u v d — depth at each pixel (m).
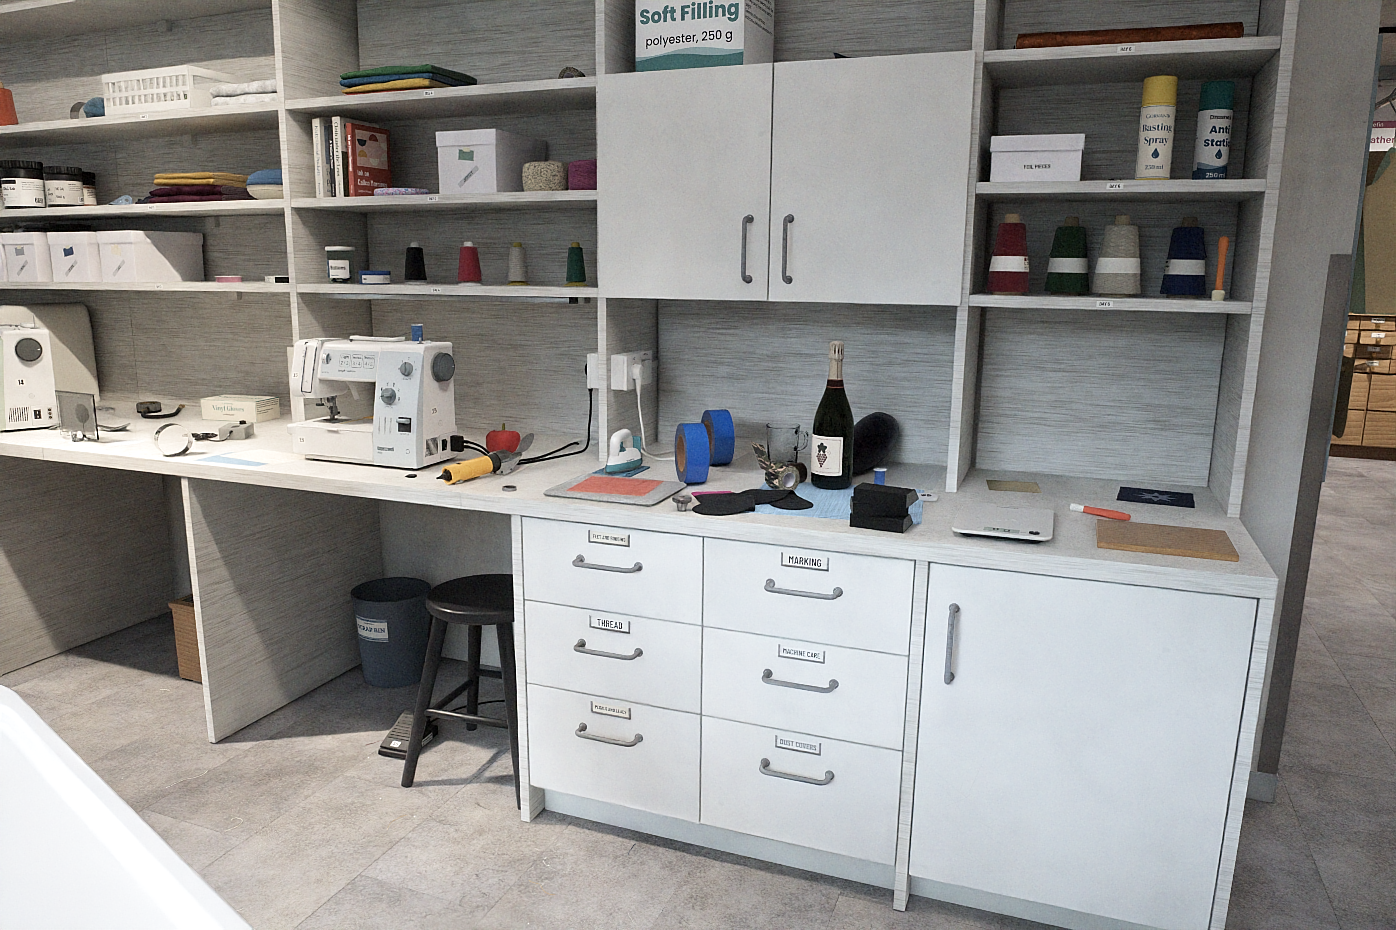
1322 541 4.441
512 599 2.259
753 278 2.119
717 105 2.076
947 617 1.712
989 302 1.970
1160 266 2.098
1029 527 1.725
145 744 2.468
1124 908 1.693
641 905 1.870
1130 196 1.944
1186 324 2.100
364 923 1.805
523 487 2.085
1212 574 1.534
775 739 1.880
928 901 1.886
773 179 2.062
